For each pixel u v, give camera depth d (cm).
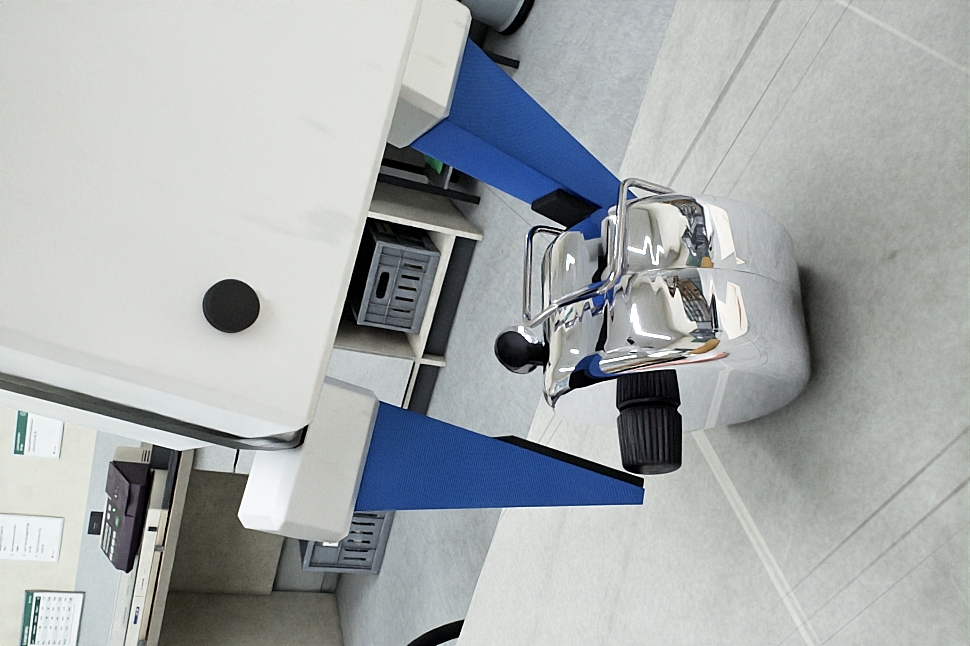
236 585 367.5
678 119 21.4
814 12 17.1
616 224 14.2
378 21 11.0
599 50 210.3
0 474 322.4
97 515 310.6
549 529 24.5
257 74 9.9
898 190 14.4
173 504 275.4
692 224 14.0
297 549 374.4
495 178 15.8
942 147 13.7
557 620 23.2
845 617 14.0
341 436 12.0
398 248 269.4
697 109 20.6
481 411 248.3
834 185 15.8
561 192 15.7
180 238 9.1
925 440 13.1
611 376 14.1
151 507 280.2
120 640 355.6
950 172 13.4
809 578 14.9
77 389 9.9
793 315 14.2
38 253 8.3
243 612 359.9
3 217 8.2
